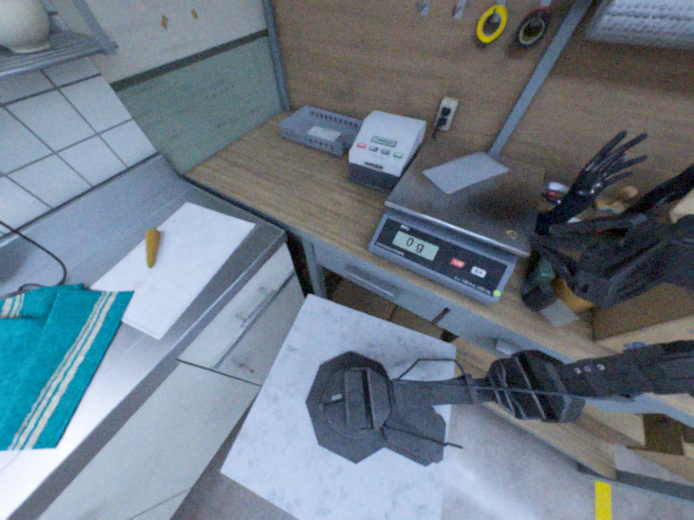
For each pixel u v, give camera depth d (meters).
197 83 0.738
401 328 0.620
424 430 0.452
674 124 0.538
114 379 0.441
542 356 0.365
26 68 0.360
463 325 0.570
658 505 0.887
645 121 0.556
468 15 0.580
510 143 0.724
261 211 0.692
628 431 0.793
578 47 0.529
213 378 0.677
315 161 0.834
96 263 0.596
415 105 0.786
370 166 0.676
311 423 0.506
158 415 0.542
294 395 0.536
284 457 0.475
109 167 0.637
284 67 0.935
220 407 0.795
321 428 0.493
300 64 0.892
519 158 0.740
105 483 0.491
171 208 0.708
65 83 0.515
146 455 0.567
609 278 0.212
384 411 0.398
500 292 0.479
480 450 0.984
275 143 0.908
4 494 0.355
